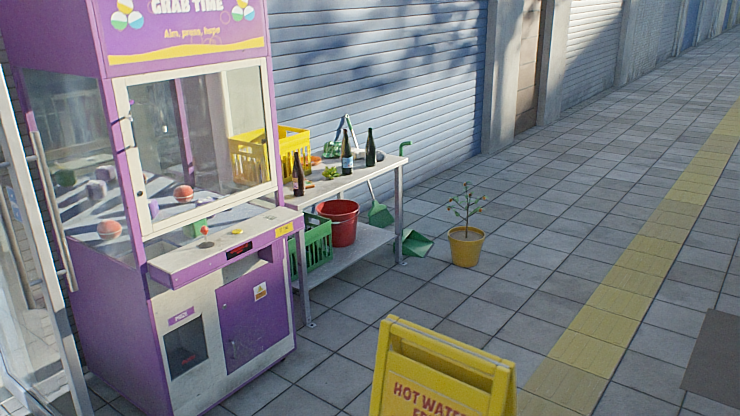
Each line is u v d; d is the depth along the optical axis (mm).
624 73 10007
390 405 1601
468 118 5742
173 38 1888
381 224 4240
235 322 2404
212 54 2026
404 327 1565
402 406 1575
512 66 6098
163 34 1856
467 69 5504
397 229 3640
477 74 5695
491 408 1404
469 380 1535
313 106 3850
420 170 5188
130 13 1752
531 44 6643
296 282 3088
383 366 1604
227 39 2064
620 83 9930
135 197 1900
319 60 3804
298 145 3087
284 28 3493
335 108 4044
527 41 6531
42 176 1728
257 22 2158
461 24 5227
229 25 2058
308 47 3693
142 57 1814
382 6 4240
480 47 5626
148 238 1974
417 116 4953
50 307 1828
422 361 1629
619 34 9581
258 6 2146
